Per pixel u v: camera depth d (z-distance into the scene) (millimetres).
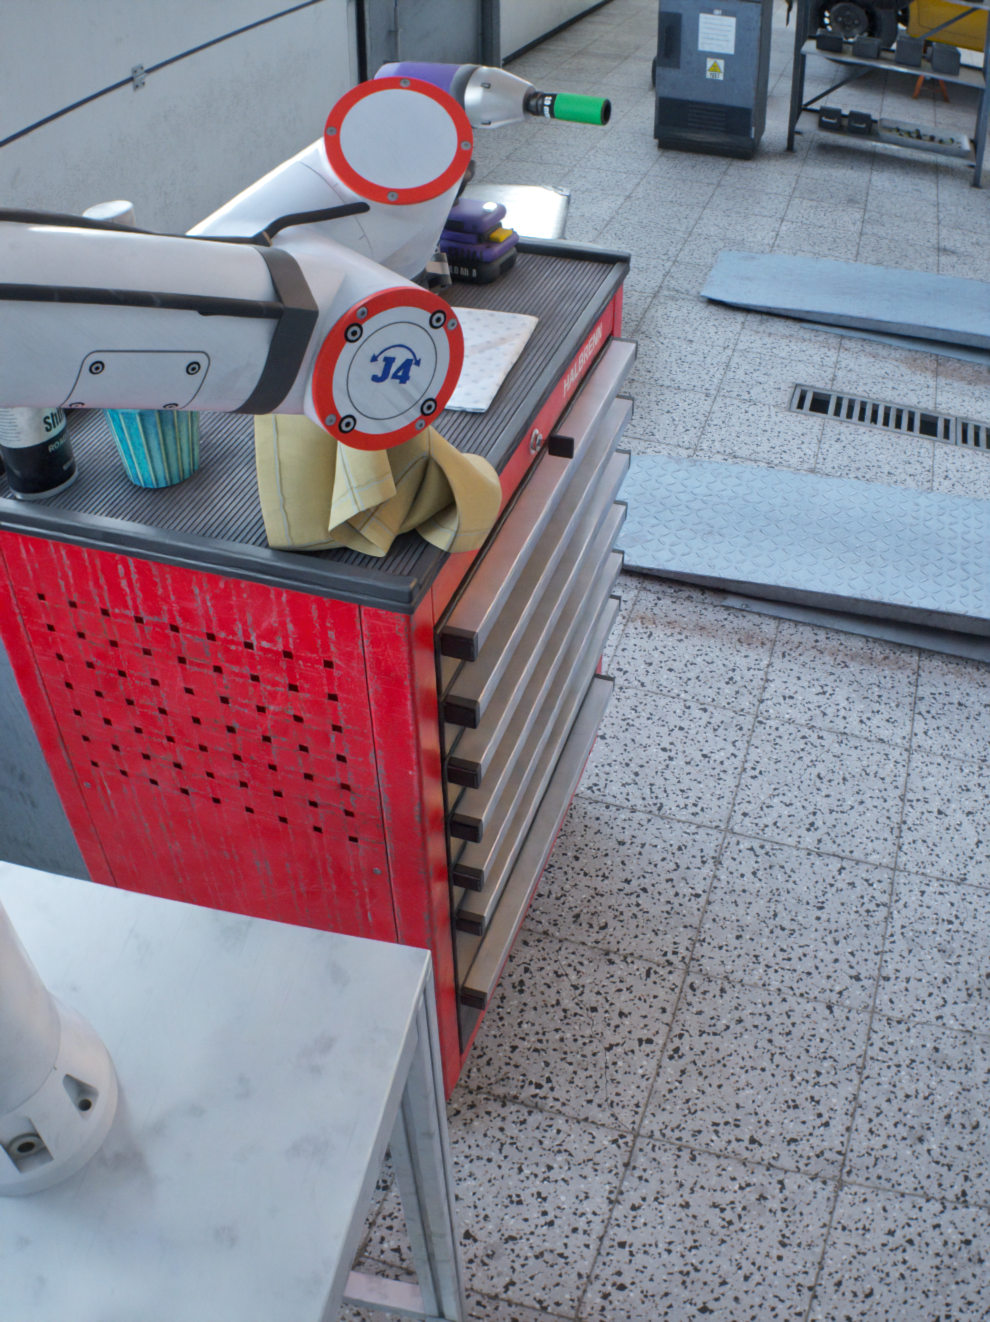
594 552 1496
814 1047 1694
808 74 6179
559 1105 1638
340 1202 651
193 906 817
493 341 1236
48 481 1029
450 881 1234
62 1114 642
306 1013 752
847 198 4441
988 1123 1571
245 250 489
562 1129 1608
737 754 2157
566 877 1953
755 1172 1543
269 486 934
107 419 1003
